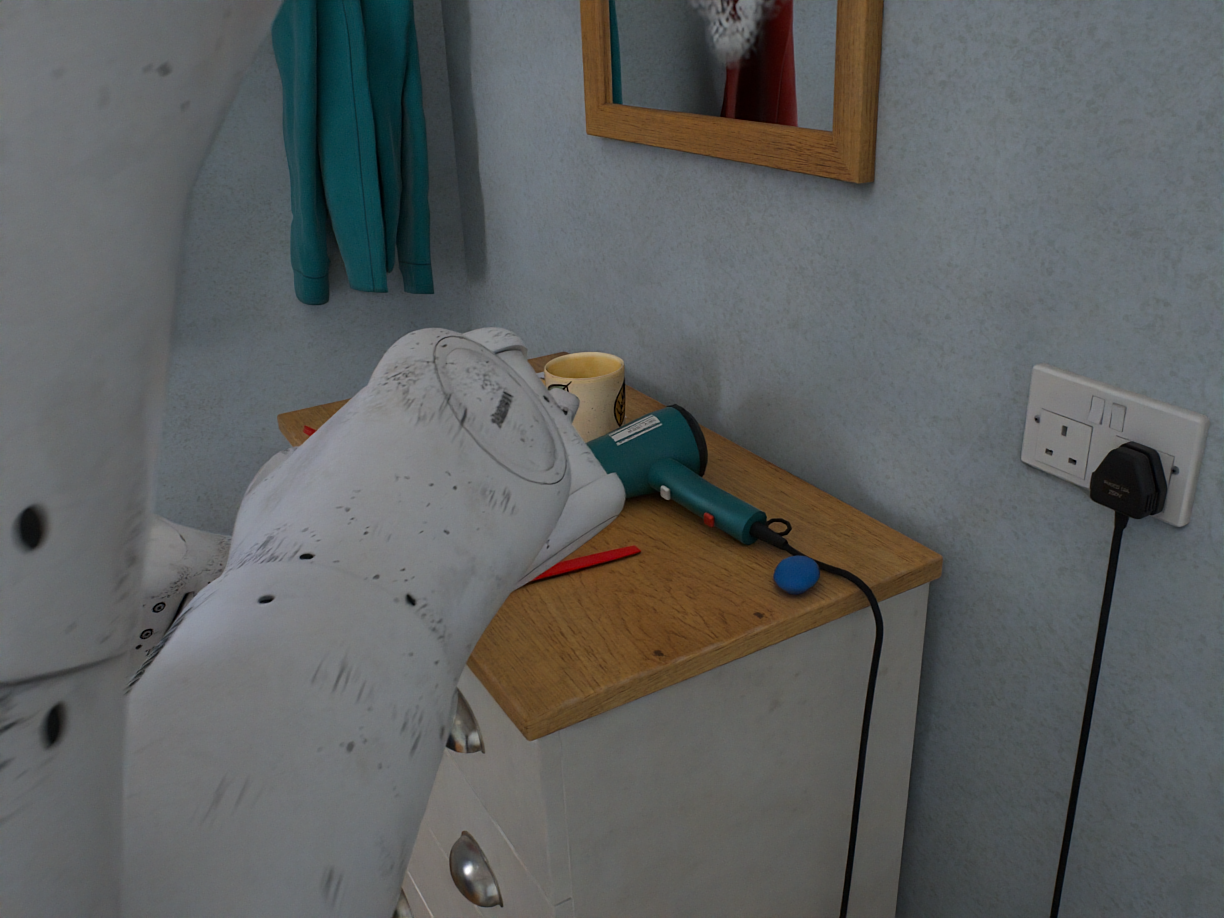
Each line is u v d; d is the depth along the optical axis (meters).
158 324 0.110
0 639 0.085
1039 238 0.804
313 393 1.789
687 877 0.933
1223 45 0.648
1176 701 0.794
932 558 0.937
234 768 0.205
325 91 1.521
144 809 0.190
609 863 0.874
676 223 1.238
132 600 0.108
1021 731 0.945
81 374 0.094
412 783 0.244
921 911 1.140
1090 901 0.919
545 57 1.419
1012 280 0.836
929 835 1.097
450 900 1.199
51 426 0.090
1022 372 0.849
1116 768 0.860
